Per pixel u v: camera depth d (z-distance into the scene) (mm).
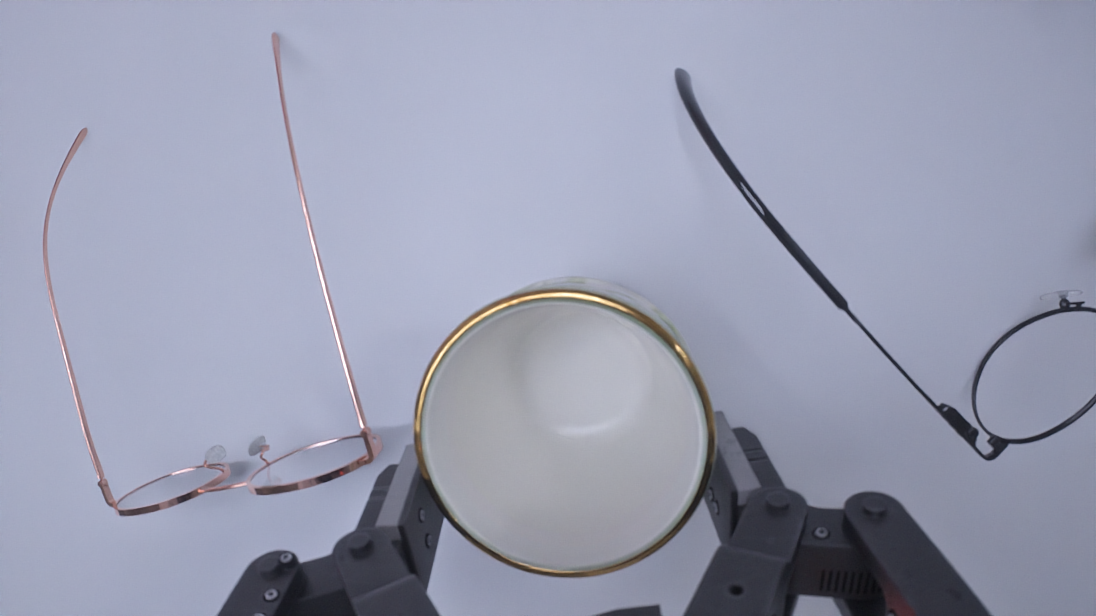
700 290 196
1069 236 174
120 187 224
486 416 179
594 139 195
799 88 184
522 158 199
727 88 187
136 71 218
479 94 199
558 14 192
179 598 244
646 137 193
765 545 108
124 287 229
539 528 157
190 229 221
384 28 201
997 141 175
